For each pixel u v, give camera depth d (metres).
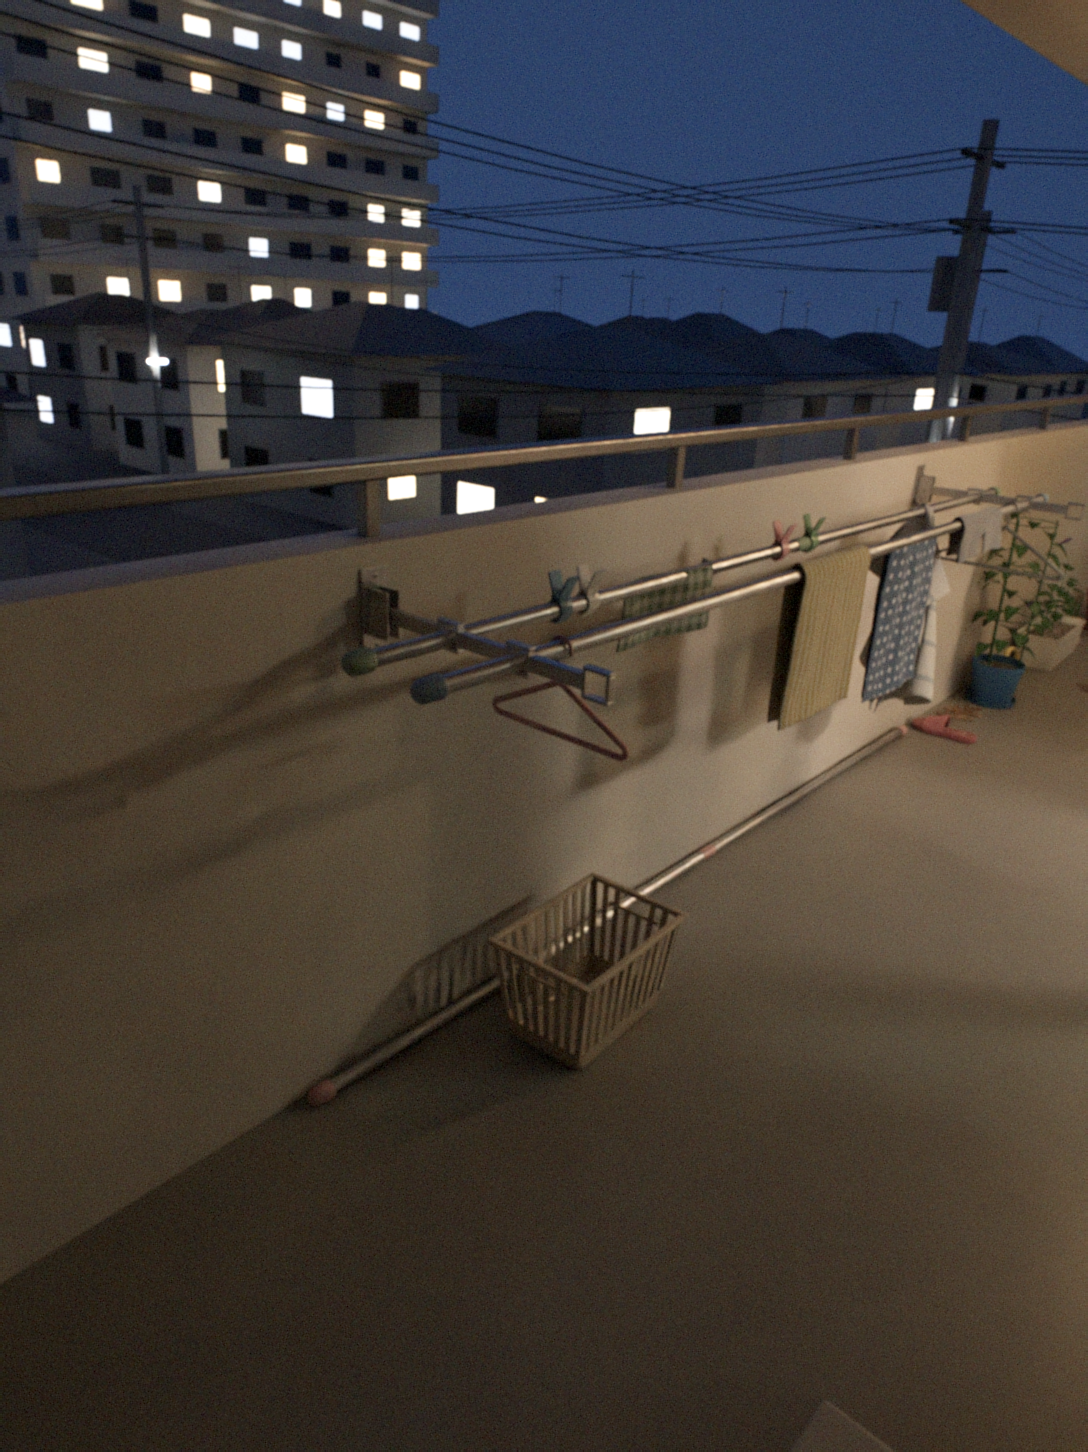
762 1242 1.758
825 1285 1.685
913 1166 1.933
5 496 1.316
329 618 1.732
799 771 3.432
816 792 3.457
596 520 2.206
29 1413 1.434
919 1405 1.504
